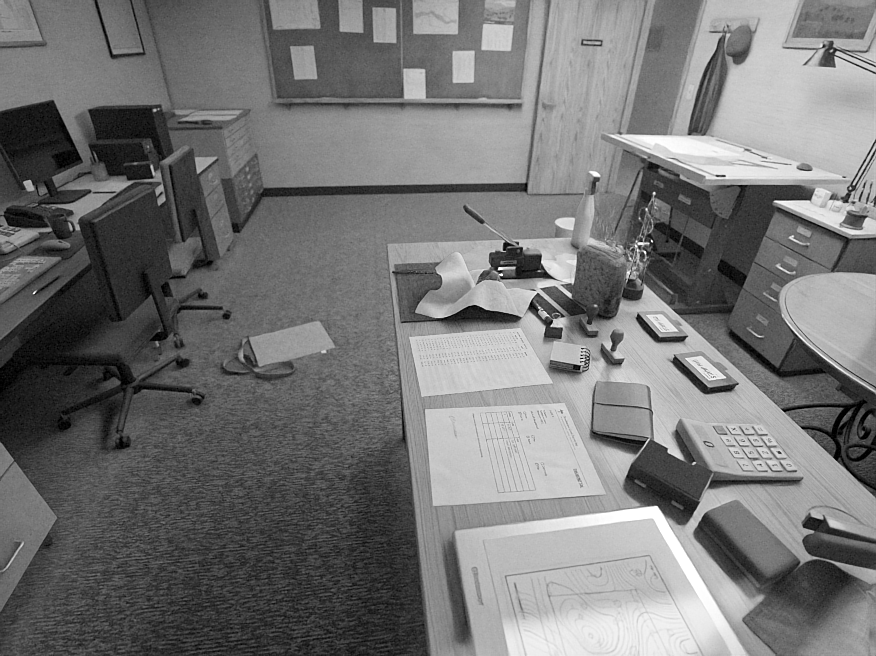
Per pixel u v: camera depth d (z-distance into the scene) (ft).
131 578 4.746
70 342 5.812
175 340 8.228
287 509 5.527
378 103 14.961
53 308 7.133
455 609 1.845
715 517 2.108
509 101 15.196
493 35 14.270
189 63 13.575
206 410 6.945
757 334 8.210
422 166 16.305
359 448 6.383
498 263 4.328
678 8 19.357
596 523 2.116
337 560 4.999
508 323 3.726
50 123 7.778
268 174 15.708
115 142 9.057
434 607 1.850
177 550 5.033
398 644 4.303
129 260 5.474
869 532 1.862
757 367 8.174
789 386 7.727
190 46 13.340
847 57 7.978
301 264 11.428
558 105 15.253
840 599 1.867
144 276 5.832
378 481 5.915
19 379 7.435
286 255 11.875
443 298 3.931
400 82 14.659
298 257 11.783
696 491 2.213
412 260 4.729
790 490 2.366
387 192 16.638
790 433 2.723
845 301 5.148
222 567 4.889
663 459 2.381
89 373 7.620
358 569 4.919
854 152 8.011
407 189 16.680
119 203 5.260
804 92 8.890
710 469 2.377
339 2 13.235
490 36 14.275
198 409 6.958
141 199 5.590
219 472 5.966
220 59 13.639
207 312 9.383
